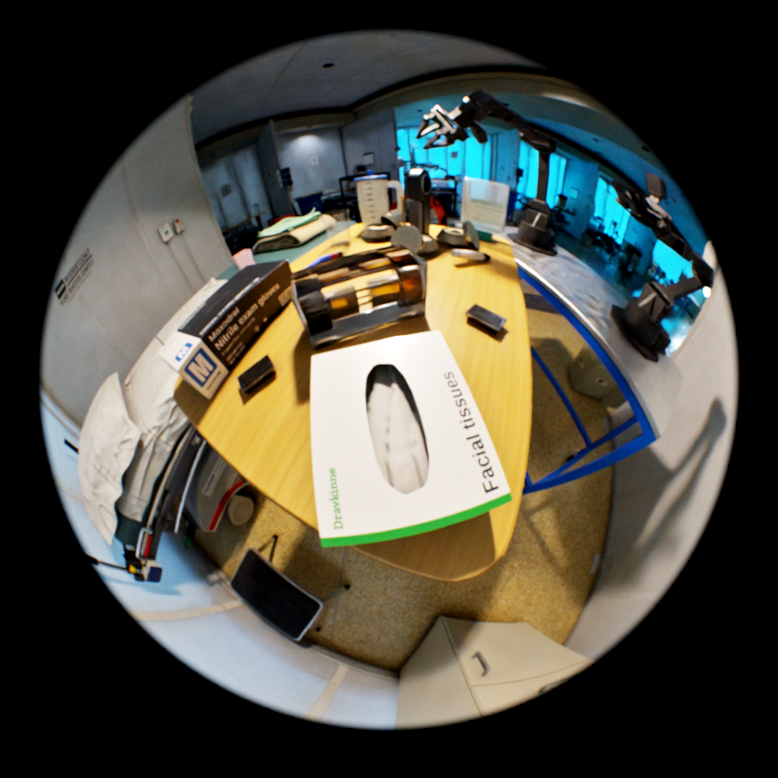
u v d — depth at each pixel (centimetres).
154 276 67.6
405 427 15.0
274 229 85.2
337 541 9.6
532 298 167.4
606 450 79.5
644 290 22.1
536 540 63.6
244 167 236.9
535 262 47.7
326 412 14.6
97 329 33.6
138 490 23.8
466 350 22.9
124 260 38.9
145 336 74.9
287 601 41.5
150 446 30.6
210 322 20.5
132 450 24.5
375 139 261.3
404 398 16.4
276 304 29.7
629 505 44.9
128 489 20.3
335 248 46.3
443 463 12.0
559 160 246.2
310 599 43.3
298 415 19.7
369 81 95.1
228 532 72.6
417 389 15.2
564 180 297.0
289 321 29.0
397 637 43.5
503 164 313.7
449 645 26.6
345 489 11.5
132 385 41.1
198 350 18.7
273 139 156.4
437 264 36.2
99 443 14.9
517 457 15.5
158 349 50.9
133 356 67.8
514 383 19.9
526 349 22.4
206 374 20.5
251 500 79.3
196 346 18.2
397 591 59.5
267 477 16.0
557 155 234.2
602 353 29.5
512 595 49.2
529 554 60.3
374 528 10.0
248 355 25.7
